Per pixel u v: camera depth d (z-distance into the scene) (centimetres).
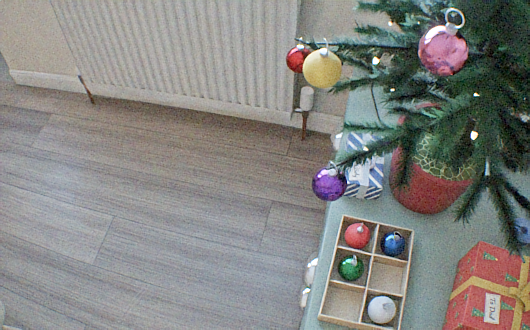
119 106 162.2
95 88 148.4
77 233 128.9
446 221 77.1
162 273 121.2
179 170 143.3
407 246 73.4
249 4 102.6
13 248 124.9
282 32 107.9
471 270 62.0
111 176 142.2
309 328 66.1
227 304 115.7
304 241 127.1
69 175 142.6
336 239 74.1
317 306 68.4
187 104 157.5
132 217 132.5
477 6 31.6
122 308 114.4
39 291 116.4
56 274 120.1
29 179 141.8
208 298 116.7
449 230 76.0
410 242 71.7
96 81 144.9
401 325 65.7
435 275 70.7
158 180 140.9
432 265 71.9
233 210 133.9
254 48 115.8
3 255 123.2
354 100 96.2
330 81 47.6
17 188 139.4
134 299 116.2
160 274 121.0
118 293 117.2
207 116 157.6
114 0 110.6
